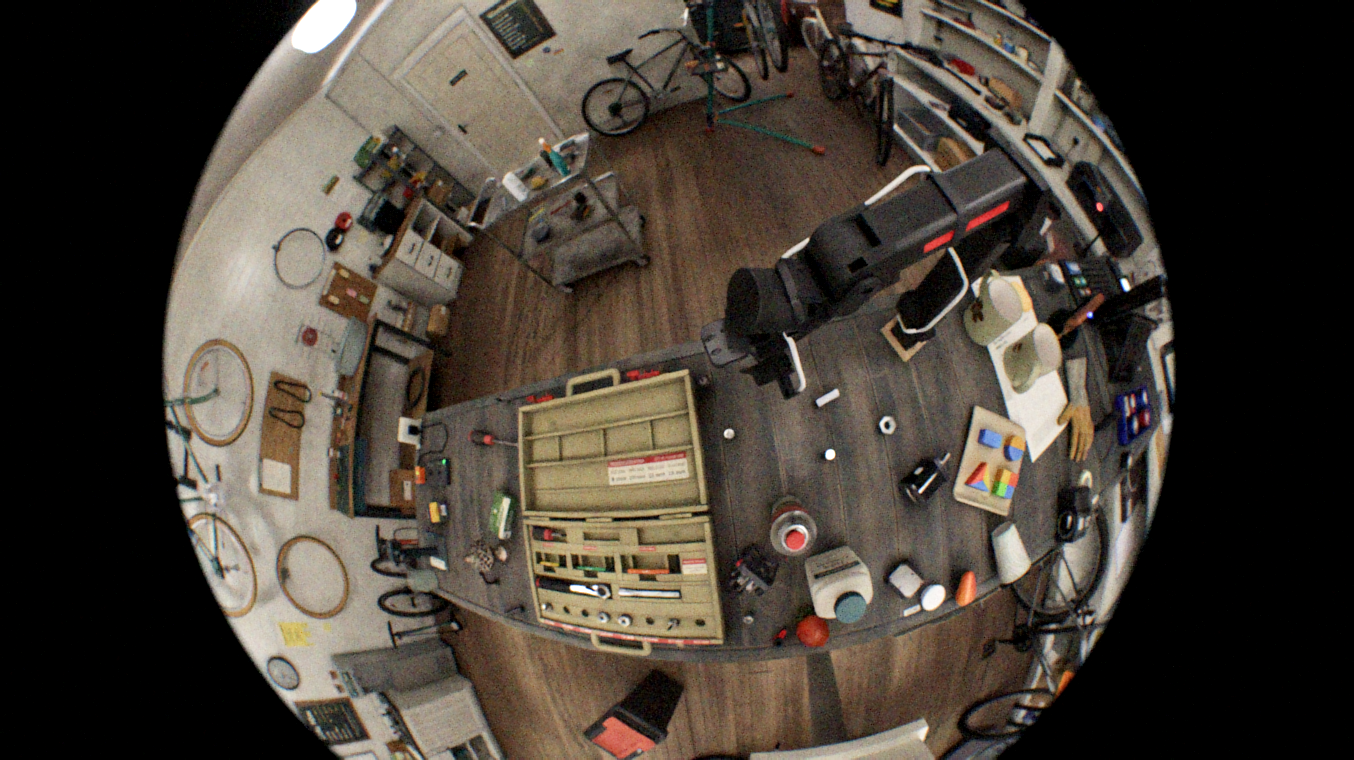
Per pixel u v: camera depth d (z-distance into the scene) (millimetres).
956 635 660
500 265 2499
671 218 1950
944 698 481
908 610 341
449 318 2570
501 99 2018
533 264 2304
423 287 2358
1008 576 230
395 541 595
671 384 634
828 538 453
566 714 1123
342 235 1522
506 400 766
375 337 1620
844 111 1801
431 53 1190
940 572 342
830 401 526
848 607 257
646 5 1379
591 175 2464
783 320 269
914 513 406
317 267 1343
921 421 449
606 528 563
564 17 1365
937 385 453
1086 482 190
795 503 391
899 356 498
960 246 253
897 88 1256
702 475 531
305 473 1077
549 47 1631
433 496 806
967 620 667
